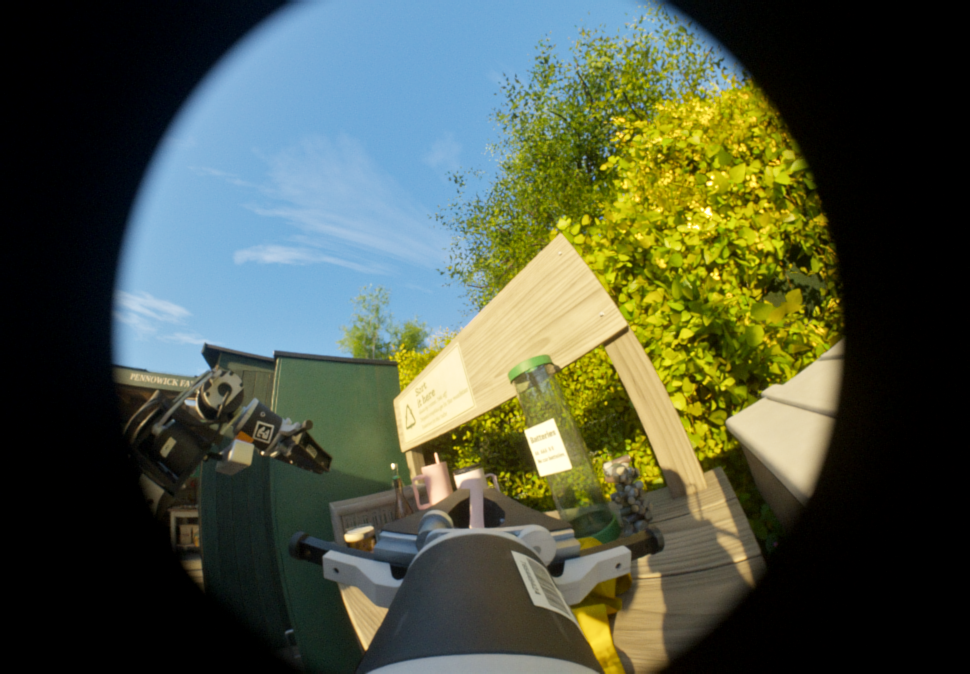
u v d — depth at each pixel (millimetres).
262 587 617
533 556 51
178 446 105
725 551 106
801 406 88
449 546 52
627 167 1154
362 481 918
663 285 766
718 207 526
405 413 1044
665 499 281
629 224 1100
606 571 55
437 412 824
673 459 285
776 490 79
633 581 153
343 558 58
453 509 112
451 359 794
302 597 443
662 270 836
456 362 769
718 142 430
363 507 538
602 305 417
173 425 107
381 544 69
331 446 913
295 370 973
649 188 855
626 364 384
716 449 611
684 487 258
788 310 282
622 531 267
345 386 1135
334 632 415
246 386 1243
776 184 307
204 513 622
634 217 1081
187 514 1454
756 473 126
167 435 97
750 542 90
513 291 610
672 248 727
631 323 888
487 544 51
